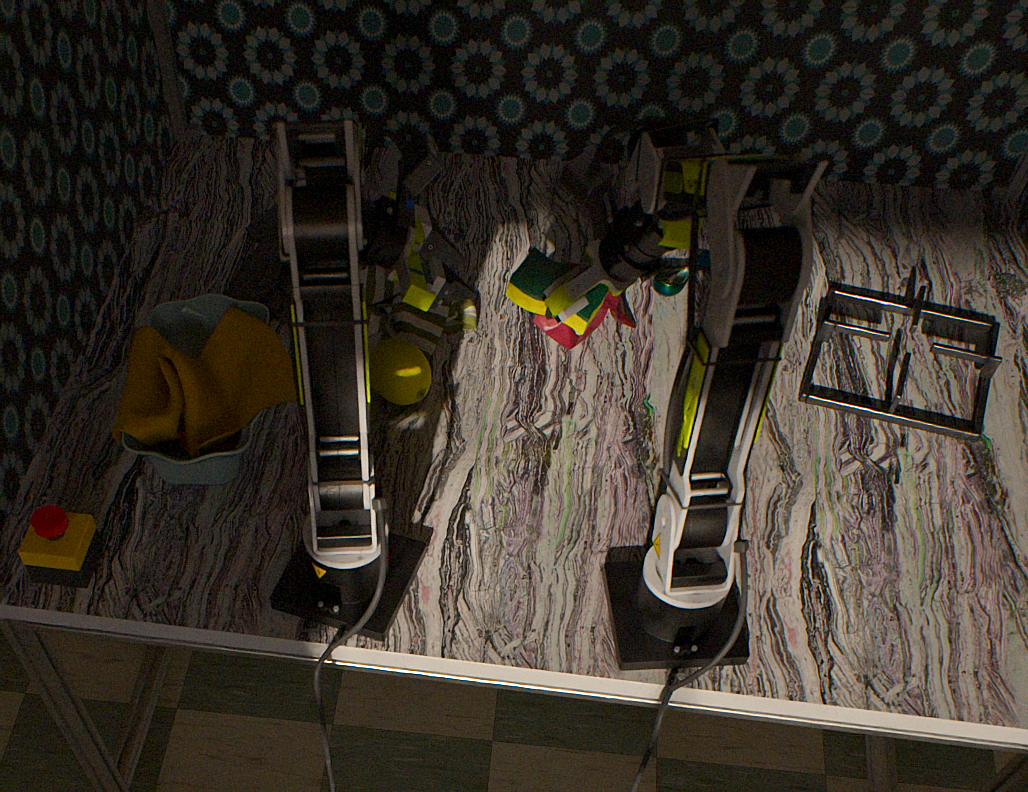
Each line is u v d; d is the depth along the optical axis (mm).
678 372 961
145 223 1541
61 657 2060
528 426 1322
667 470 1044
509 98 1521
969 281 1431
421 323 1389
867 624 1163
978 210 1503
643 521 1243
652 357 1376
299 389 1055
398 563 1203
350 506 1096
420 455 1304
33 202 1235
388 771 1918
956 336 1380
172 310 1350
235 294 1446
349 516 1142
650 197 1023
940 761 1897
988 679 1124
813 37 1390
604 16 1409
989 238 1473
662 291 1416
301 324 958
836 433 1302
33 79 1198
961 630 1156
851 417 1315
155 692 1779
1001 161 1485
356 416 1066
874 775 1648
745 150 1529
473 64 1489
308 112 1586
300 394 1013
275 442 1321
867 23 1366
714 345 895
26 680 2036
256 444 1320
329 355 1014
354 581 1145
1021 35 1349
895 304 1394
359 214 879
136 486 1292
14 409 1256
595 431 1315
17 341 1242
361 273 1458
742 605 1045
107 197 1429
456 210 1536
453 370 1375
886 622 1163
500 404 1342
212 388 1294
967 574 1192
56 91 1253
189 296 1460
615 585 1179
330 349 1010
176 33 1519
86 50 1314
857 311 1408
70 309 1365
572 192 1136
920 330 1387
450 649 1162
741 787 1882
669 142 1058
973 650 1143
